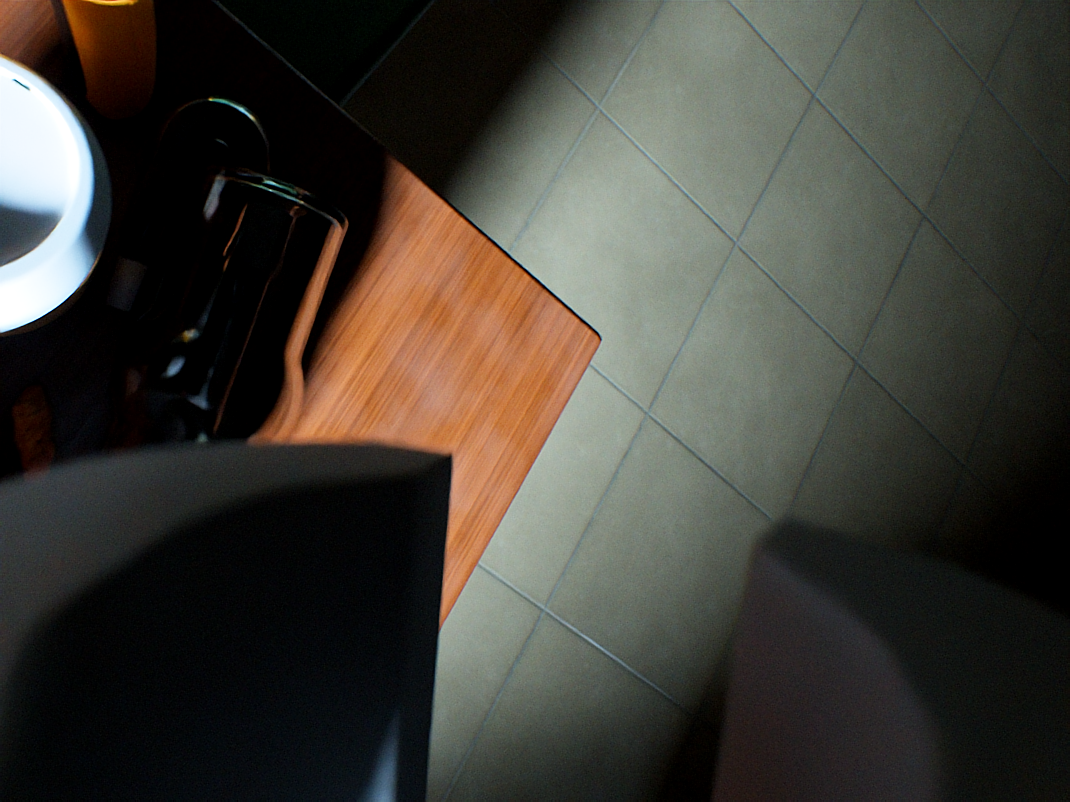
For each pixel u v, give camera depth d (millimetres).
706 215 1404
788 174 1487
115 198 309
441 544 89
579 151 1307
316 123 342
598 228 1313
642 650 1300
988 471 1656
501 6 1265
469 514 360
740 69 1455
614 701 1273
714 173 1417
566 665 1243
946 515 1600
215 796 50
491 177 1239
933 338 1616
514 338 374
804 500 1456
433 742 1150
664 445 1340
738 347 1416
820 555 54
